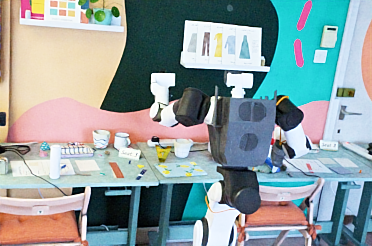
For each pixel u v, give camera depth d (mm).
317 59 3615
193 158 3220
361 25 3645
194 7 3281
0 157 2699
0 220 2665
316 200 3956
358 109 3842
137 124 3404
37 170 2797
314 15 3522
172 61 3344
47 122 3240
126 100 3336
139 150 3252
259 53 3416
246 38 3388
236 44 3367
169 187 3194
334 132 3844
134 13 3190
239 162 2294
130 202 3227
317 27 3554
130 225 3211
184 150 3176
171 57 3334
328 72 3679
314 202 3957
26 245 2634
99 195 3477
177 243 3714
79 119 3289
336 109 3769
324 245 3927
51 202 2526
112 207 3528
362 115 3866
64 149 3079
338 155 3579
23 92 3148
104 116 3327
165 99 2681
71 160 2982
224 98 2306
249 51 3395
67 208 2612
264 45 3486
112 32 3187
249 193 2240
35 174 2746
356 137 3909
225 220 2564
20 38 3055
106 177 2806
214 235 2612
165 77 2778
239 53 3374
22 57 3088
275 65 3551
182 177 2916
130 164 3017
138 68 3296
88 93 3256
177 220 3695
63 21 3031
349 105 3811
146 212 3610
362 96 3818
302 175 3147
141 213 3601
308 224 3132
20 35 3050
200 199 3697
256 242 3852
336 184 3986
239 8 3363
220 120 2337
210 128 2406
